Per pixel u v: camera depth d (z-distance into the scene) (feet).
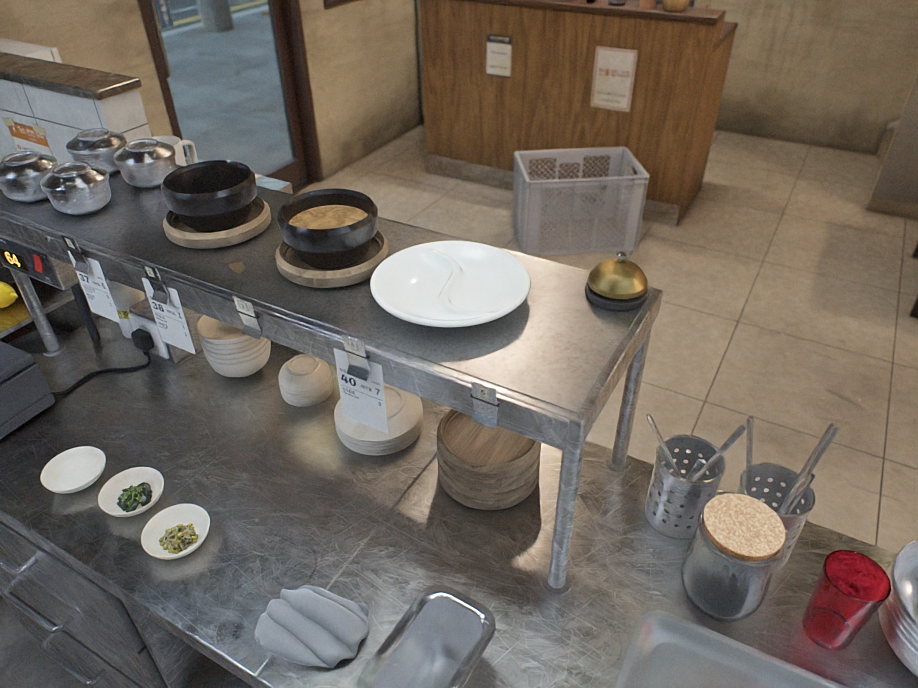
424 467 3.827
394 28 14.575
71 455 3.843
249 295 3.156
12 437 4.056
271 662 2.928
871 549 3.352
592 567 3.288
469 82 12.670
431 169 14.144
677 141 11.334
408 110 15.938
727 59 11.789
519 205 11.644
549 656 2.935
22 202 4.003
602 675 2.865
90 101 4.776
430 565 3.308
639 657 2.894
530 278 3.247
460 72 12.655
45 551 3.589
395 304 2.956
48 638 4.616
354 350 2.812
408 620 2.723
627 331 2.893
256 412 4.207
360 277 3.189
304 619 3.000
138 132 5.054
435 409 4.210
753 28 14.582
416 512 3.569
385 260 3.197
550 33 11.442
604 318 2.971
